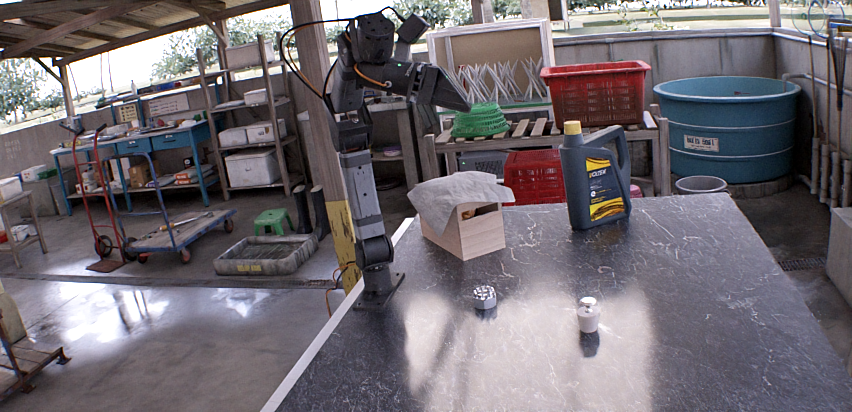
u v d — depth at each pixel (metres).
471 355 1.099
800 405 0.760
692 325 1.057
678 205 1.679
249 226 5.158
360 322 1.287
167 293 3.899
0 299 3.249
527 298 1.285
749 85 4.768
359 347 1.182
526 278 1.381
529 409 0.913
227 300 3.676
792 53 4.270
